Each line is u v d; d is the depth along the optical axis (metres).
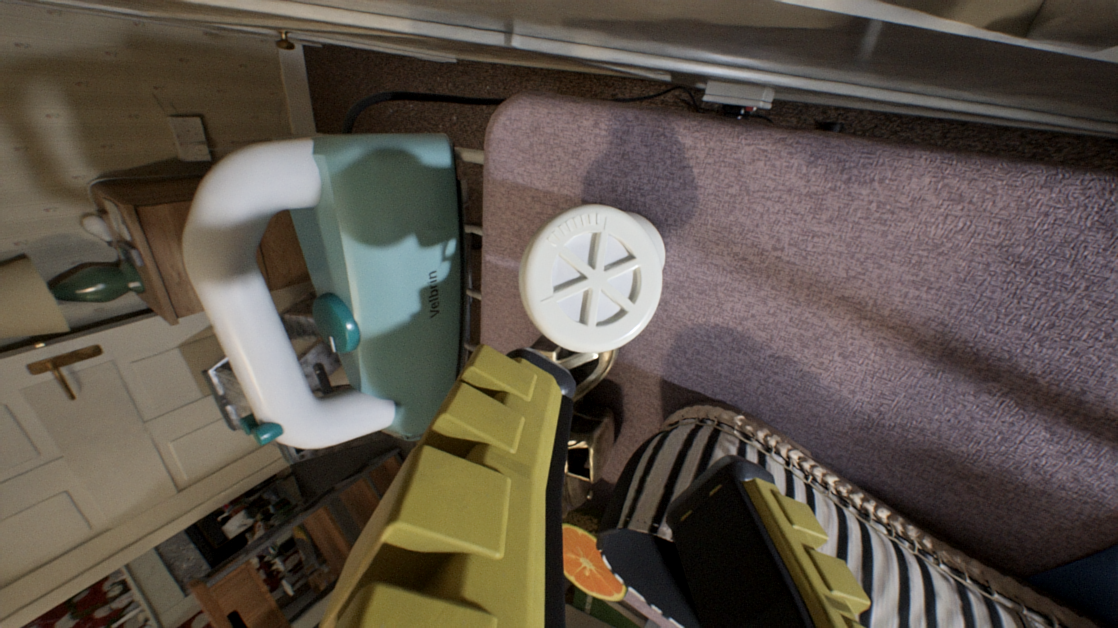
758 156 0.157
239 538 4.490
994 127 0.698
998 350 0.138
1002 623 0.137
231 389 1.138
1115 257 0.117
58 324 1.183
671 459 0.167
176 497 1.688
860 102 0.709
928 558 0.153
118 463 1.484
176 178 1.473
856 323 0.158
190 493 1.728
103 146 1.302
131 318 1.403
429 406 0.331
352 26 0.361
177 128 1.407
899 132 0.765
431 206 0.252
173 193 1.326
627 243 0.147
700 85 0.801
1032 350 0.133
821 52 0.254
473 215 1.443
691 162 0.171
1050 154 0.674
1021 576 0.157
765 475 0.082
